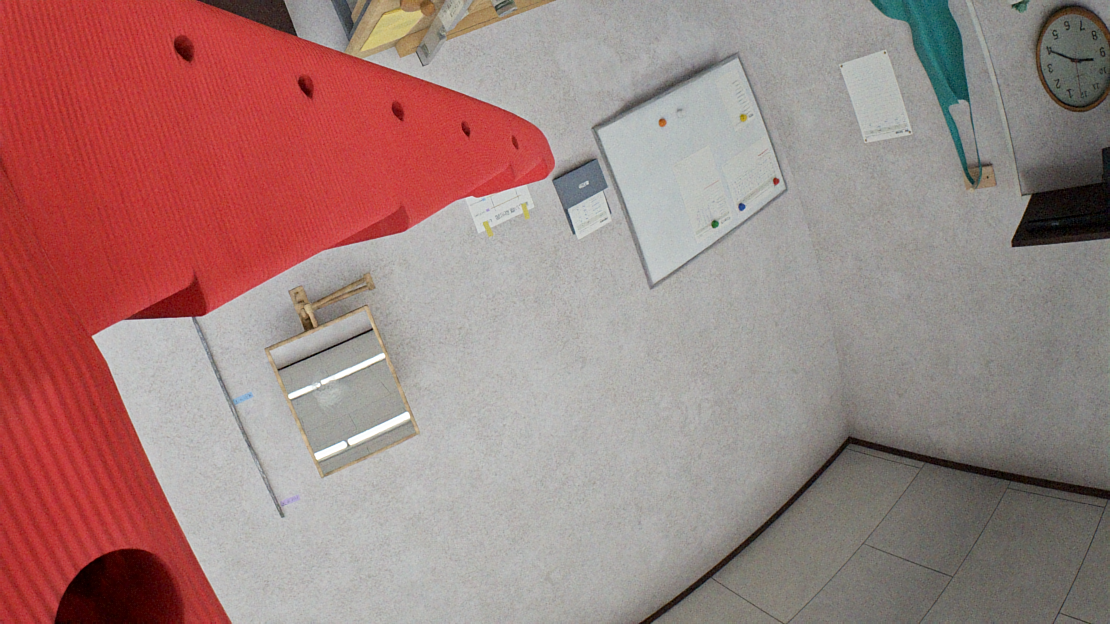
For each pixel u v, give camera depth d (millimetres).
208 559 1443
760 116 1884
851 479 1530
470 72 1775
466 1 1278
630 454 1630
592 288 1707
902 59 1273
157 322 1550
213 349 1556
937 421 1251
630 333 1697
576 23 1852
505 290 1675
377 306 1627
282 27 1620
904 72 1277
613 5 1884
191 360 1543
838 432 1731
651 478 1622
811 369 1759
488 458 1584
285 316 1594
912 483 1254
